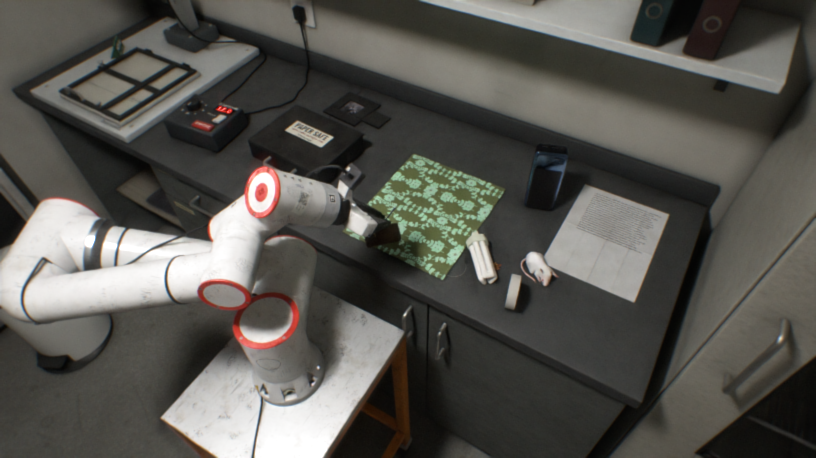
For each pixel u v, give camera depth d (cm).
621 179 132.6
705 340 89.1
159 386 188.3
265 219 80.3
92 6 179.7
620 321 105.5
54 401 185.5
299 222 83.1
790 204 75.4
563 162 113.4
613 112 124.2
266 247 101.4
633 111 121.3
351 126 149.6
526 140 142.0
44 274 87.0
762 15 93.5
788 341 77.3
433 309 117.8
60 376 191.8
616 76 117.9
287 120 141.4
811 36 93.5
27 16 164.1
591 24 92.9
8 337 203.2
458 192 130.5
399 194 130.5
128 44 178.5
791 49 85.9
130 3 190.7
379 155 141.0
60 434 177.7
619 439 127.4
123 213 218.6
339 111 153.5
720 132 113.7
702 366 91.0
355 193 131.6
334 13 150.7
